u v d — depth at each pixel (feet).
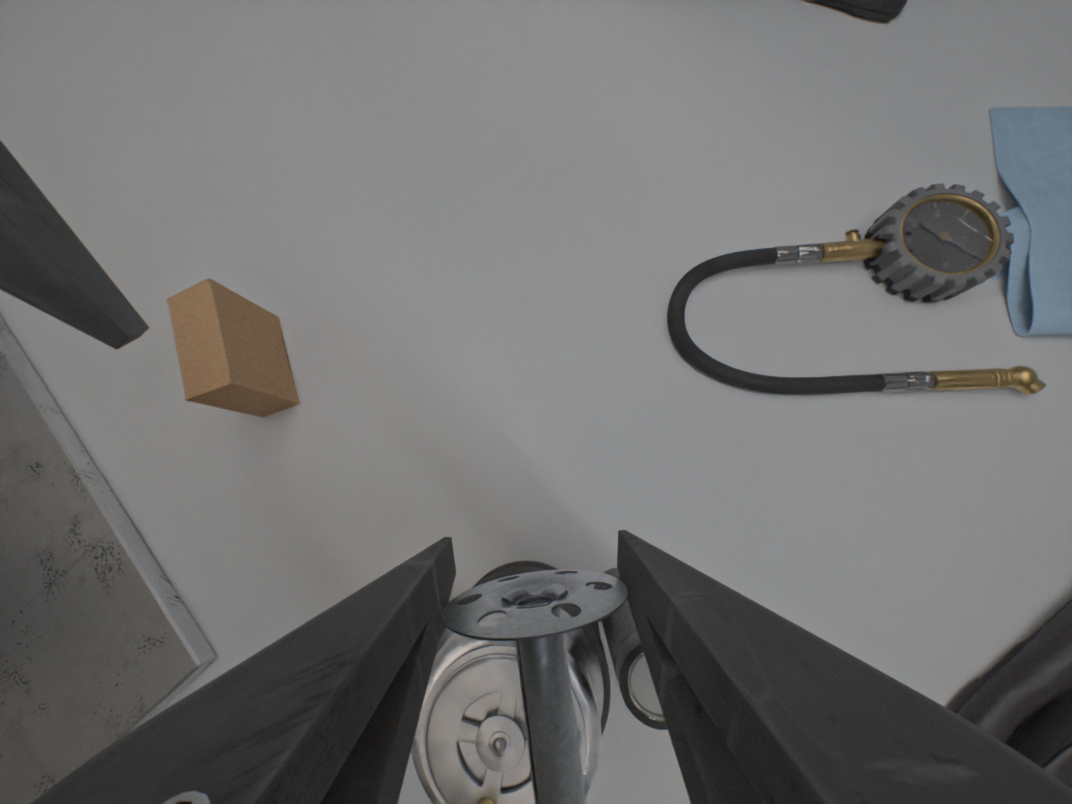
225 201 1.223
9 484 1.051
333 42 1.303
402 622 0.231
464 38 1.264
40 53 1.398
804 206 1.073
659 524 0.956
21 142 1.331
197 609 1.006
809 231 1.059
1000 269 0.904
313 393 1.087
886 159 1.078
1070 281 0.939
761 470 0.960
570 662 0.586
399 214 1.167
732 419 0.987
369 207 1.179
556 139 1.171
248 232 1.197
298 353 1.112
